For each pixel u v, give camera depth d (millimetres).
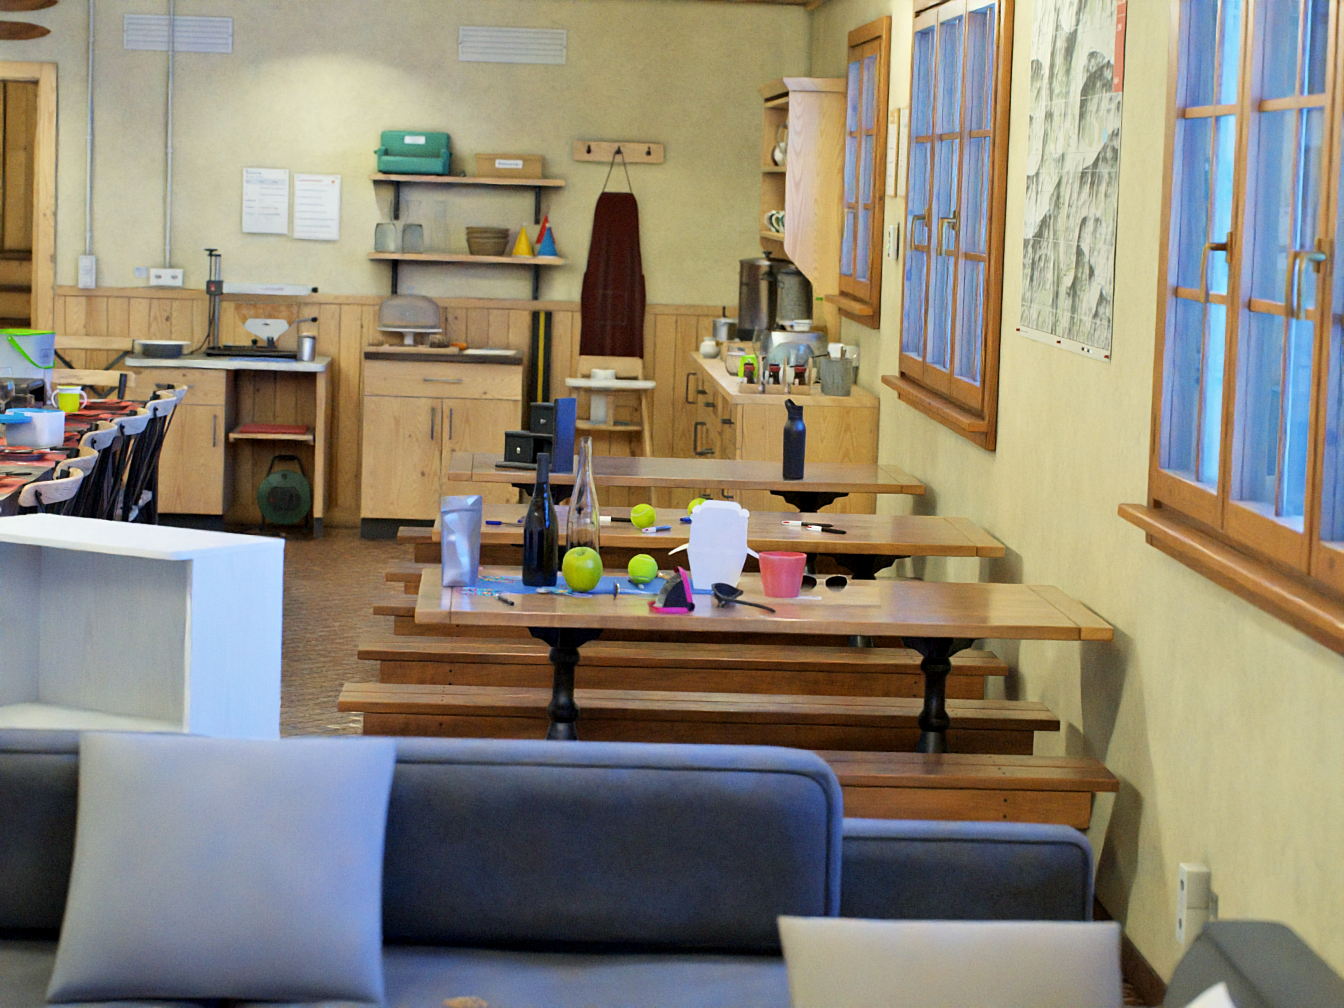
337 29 15598
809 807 5380
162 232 15653
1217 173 6483
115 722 6390
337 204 15665
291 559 14425
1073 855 5628
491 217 15714
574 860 5346
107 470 11246
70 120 15584
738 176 15747
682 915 5350
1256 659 6050
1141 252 7276
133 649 6483
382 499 15285
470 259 15430
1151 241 7165
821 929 4369
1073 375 8112
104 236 15643
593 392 15333
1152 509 6893
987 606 7502
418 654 8594
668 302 15790
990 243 9400
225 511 15785
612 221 15676
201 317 15696
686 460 11190
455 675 8608
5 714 6440
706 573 7608
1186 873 6386
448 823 5332
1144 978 6972
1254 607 6078
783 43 15695
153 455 12476
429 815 5334
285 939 5020
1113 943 4401
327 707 10478
